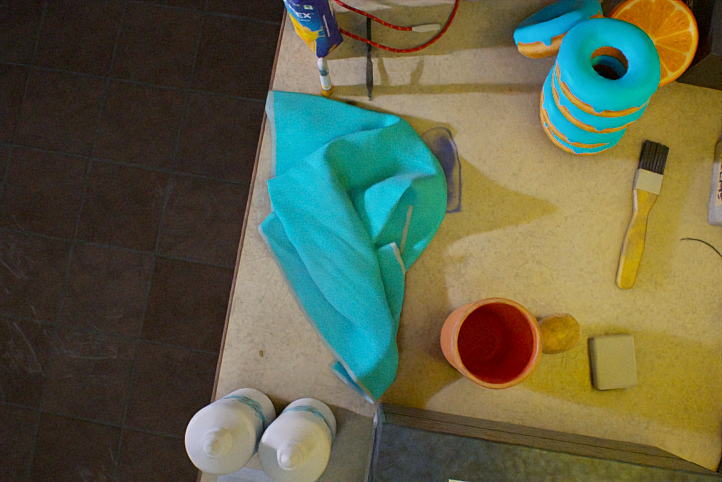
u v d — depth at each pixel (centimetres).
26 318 162.8
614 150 75.0
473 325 72.2
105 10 170.7
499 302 59.8
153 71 169.0
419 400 72.2
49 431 159.8
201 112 167.8
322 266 71.4
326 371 72.5
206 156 166.7
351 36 74.0
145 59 169.3
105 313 162.8
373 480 56.1
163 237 164.7
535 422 72.0
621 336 71.4
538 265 73.7
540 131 75.2
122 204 165.6
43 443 159.5
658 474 56.1
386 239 73.4
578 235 74.0
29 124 167.6
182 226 165.0
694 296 73.3
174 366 161.5
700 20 70.8
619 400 72.2
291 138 74.3
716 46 67.2
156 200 165.7
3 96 168.3
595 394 72.3
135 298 163.2
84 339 162.1
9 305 163.1
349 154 73.6
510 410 72.1
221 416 57.8
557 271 73.6
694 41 68.3
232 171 166.3
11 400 160.7
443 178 73.2
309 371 72.5
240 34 170.0
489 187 74.6
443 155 74.9
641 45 61.5
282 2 170.8
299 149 74.5
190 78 169.0
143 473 158.9
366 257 71.2
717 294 73.4
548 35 67.9
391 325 70.7
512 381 59.1
